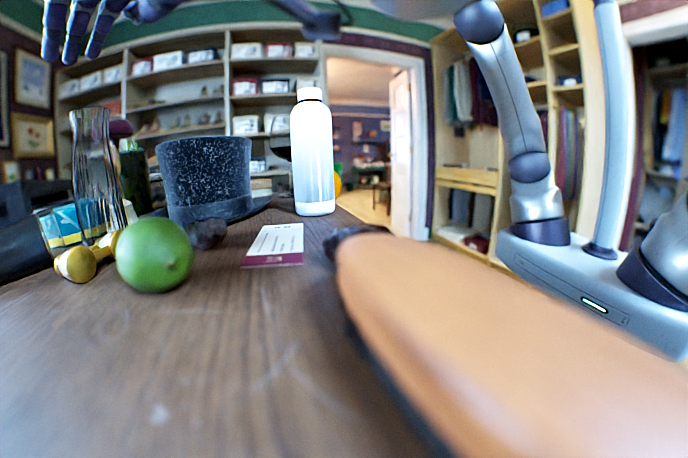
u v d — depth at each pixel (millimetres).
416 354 55
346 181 7214
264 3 1641
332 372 94
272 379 89
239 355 102
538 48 1143
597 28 205
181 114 1707
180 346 103
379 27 1994
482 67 349
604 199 289
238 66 1572
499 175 1696
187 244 159
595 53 813
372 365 92
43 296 115
